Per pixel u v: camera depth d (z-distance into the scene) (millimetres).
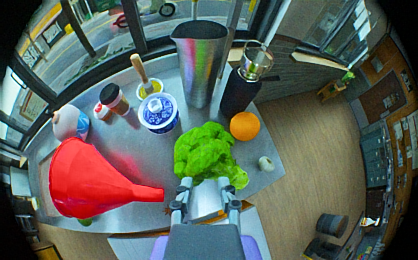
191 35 201
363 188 1173
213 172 238
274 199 1065
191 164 168
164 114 262
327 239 827
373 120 1197
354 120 1811
